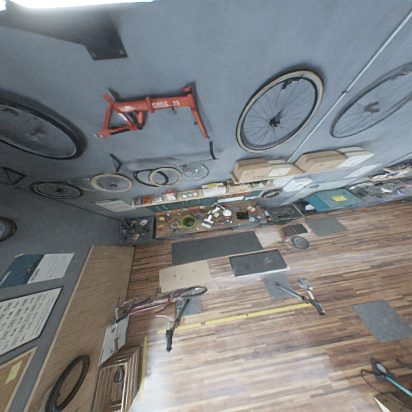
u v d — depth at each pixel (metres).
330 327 1.950
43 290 1.301
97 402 1.491
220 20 0.544
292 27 0.591
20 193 1.318
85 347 1.540
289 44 0.642
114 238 2.458
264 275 2.462
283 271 2.491
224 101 0.844
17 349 1.066
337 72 0.786
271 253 2.728
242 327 2.009
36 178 1.236
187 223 2.462
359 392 1.567
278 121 0.943
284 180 2.102
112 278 2.173
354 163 1.475
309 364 1.731
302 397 1.569
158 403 1.604
